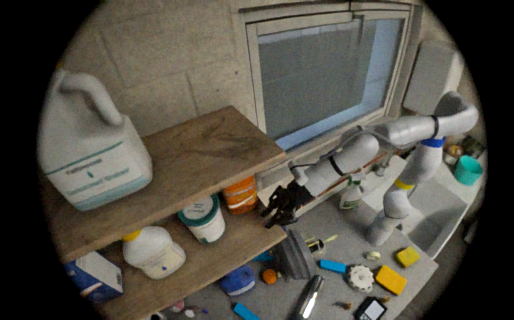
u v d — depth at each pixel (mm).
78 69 304
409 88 952
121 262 525
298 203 511
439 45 738
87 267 369
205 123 454
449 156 1259
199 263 516
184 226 606
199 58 412
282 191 577
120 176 277
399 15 717
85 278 358
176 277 490
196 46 395
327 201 1129
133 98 386
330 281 816
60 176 232
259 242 548
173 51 378
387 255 863
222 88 477
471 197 1059
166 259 459
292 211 512
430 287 1385
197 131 431
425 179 596
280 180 821
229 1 376
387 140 445
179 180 322
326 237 970
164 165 355
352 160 461
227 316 750
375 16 657
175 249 483
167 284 477
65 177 236
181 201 290
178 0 331
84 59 301
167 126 457
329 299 763
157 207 284
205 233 507
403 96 1003
